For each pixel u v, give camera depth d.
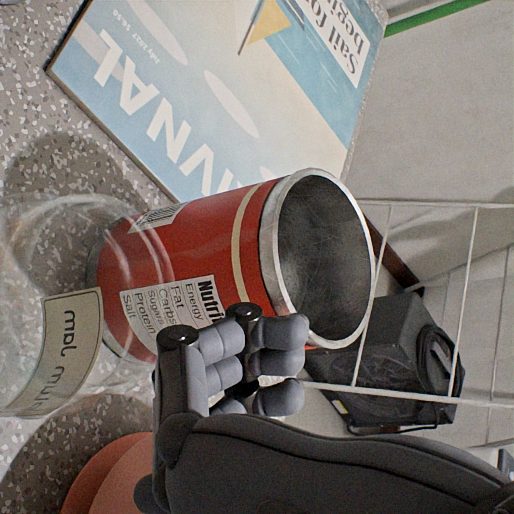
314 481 0.183
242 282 0.325
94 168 0.395
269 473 0.189
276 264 0.313
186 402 0.214
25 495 0.338
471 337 2.309
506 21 1.656
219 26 0.482
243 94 0.490
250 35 0.505
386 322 1.922
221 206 0.344
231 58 0.486
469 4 1.564
